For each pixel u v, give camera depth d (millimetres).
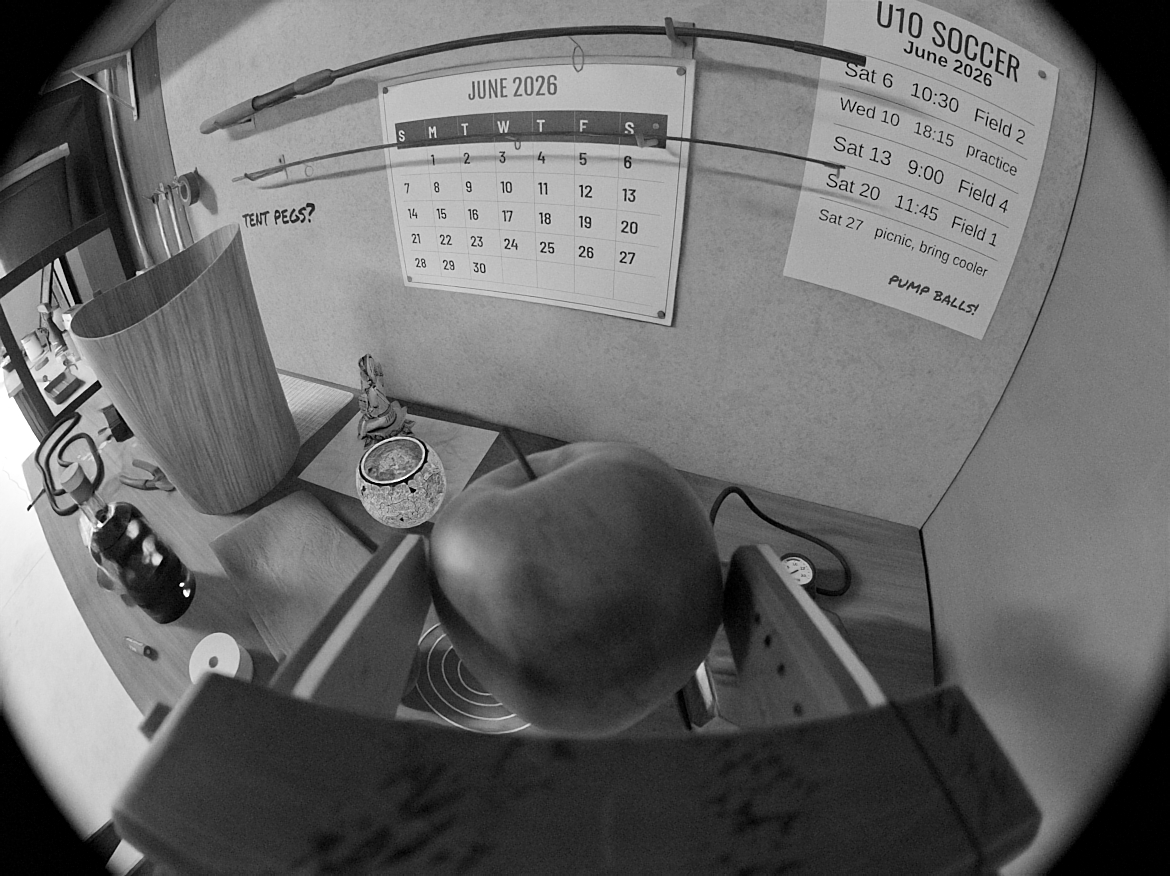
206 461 439
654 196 379
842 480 492
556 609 74
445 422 641
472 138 370
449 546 86
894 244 320
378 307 591
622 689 78
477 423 639
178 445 406
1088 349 210
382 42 346
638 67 307
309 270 594
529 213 431
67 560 395
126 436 624
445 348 593
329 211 513
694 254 404
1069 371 236
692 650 85
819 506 514
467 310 541
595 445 105
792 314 402
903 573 430
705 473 565
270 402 509
